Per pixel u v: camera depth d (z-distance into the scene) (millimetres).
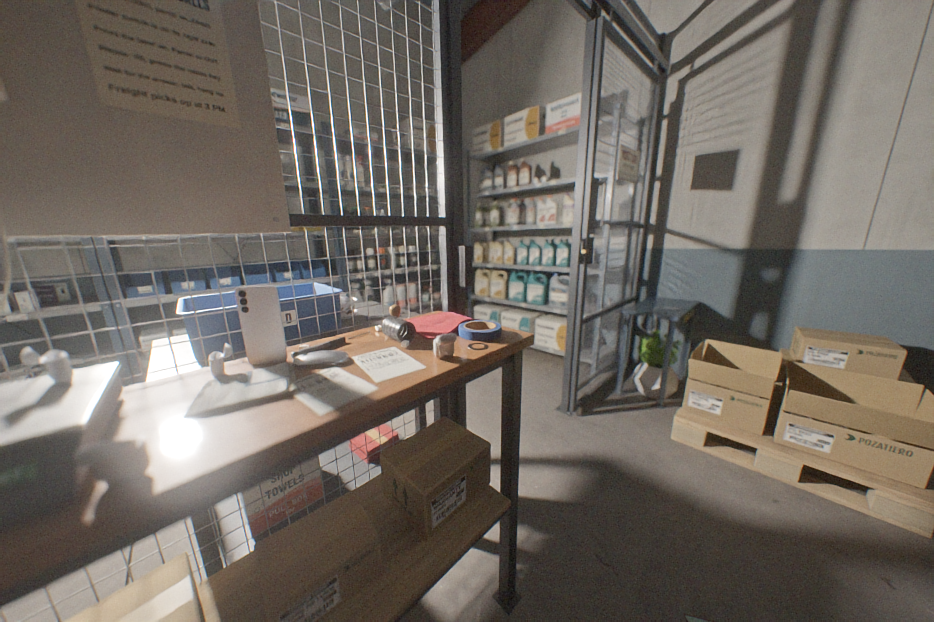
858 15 1589
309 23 2451
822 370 1509
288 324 894
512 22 2981
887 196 1619
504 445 850
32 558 267
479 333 732
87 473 349
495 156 3094
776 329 2008
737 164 2011
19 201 468
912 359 1647
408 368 596
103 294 1611
